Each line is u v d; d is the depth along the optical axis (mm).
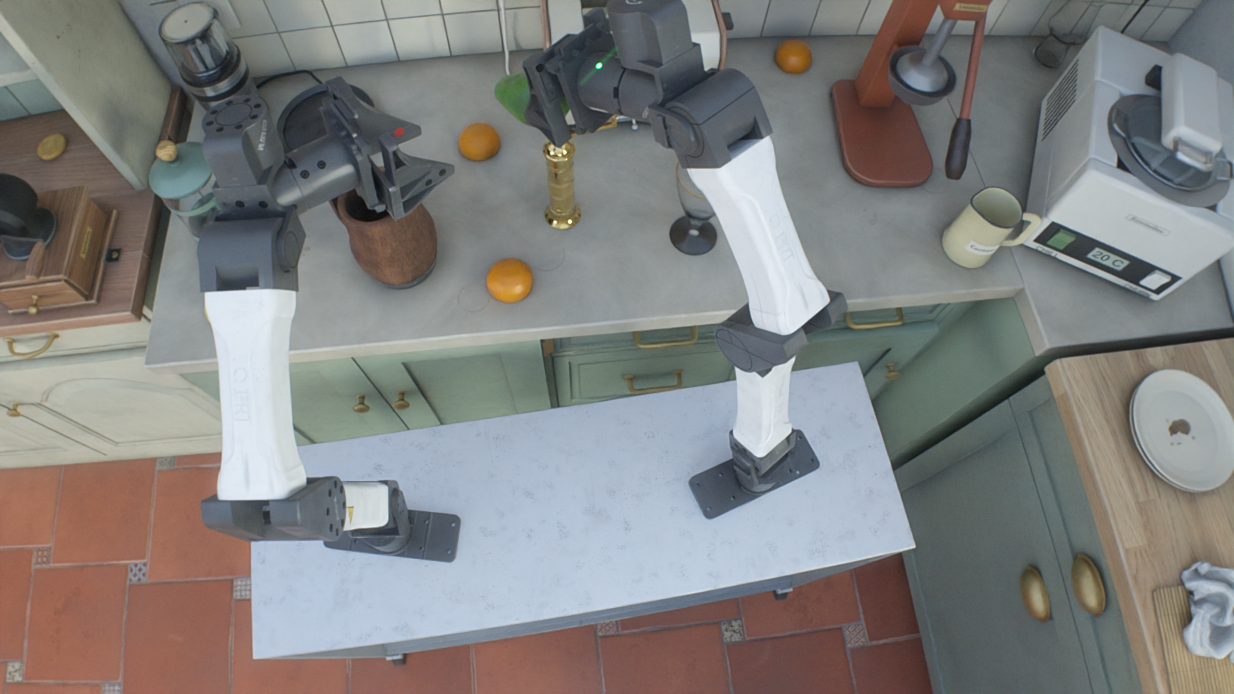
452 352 1153
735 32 1309
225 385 567
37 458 1708
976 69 971
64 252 991
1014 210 1054
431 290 1082
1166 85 973
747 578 1003
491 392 1361
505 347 1159
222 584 1730
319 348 1038
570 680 1673
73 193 1036
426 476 1050
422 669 1671
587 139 1210
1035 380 1245
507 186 1165
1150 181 950
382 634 956
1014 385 1257
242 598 1720
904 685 1682
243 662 1655
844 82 1258
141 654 1646
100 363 1247
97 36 999
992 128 1257
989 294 1130
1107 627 1004
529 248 1117
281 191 612
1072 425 1029
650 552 1015
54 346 1207
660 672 1686
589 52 671
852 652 1714
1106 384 1040
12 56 888
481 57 1285
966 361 1320
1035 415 1168
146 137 1150
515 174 1176
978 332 1271
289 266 585
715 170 591
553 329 1066
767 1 1245
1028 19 1325
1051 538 1132
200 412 1535
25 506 1781
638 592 991
